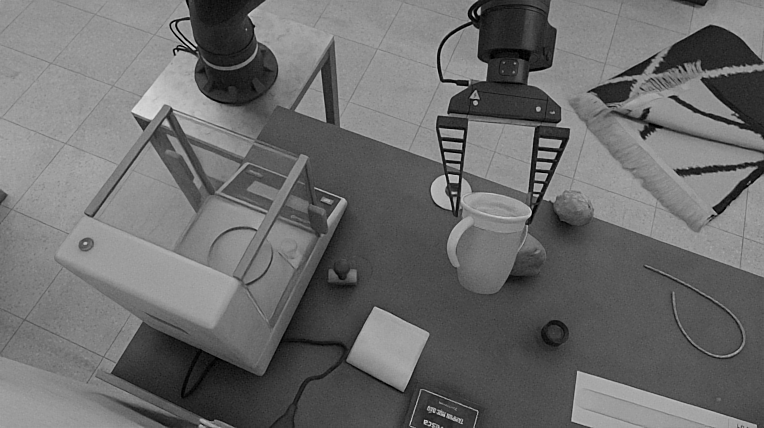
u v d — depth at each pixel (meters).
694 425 0.819
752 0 2.351
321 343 0.865
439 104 2.069
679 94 2.040
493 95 0.644
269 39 1.389
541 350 0.870
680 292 0.917
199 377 0.840
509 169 1.937
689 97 2.042
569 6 2.322
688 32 2.259
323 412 0.823
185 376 0.813
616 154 1.963
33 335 1.644
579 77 2.139
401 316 0.893
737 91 2.083
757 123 1.987
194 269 0.580
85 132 1.992
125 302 0.669
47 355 1.617
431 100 2.078
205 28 1.086
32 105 2.046
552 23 2.274
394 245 0.952
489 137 2.001
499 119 0.657
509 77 0.636
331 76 1.502
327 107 1.643
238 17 1.067
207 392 0.834
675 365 0.861
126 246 0.591
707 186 1.896
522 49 0.623
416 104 2.068
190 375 0.846
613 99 2.016
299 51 1.371
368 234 0.961
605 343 0.876
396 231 0.965
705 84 2.079
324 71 1.494
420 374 0.850
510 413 0.825
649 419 0.822
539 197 0.658
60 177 1.902
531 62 0.669
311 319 0.889
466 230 0.637
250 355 0.718
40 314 1.674
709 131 1.960
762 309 0.905
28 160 1.933
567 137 0.646
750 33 2.260
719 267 0.939
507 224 0.611
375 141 1.054
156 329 0.856
